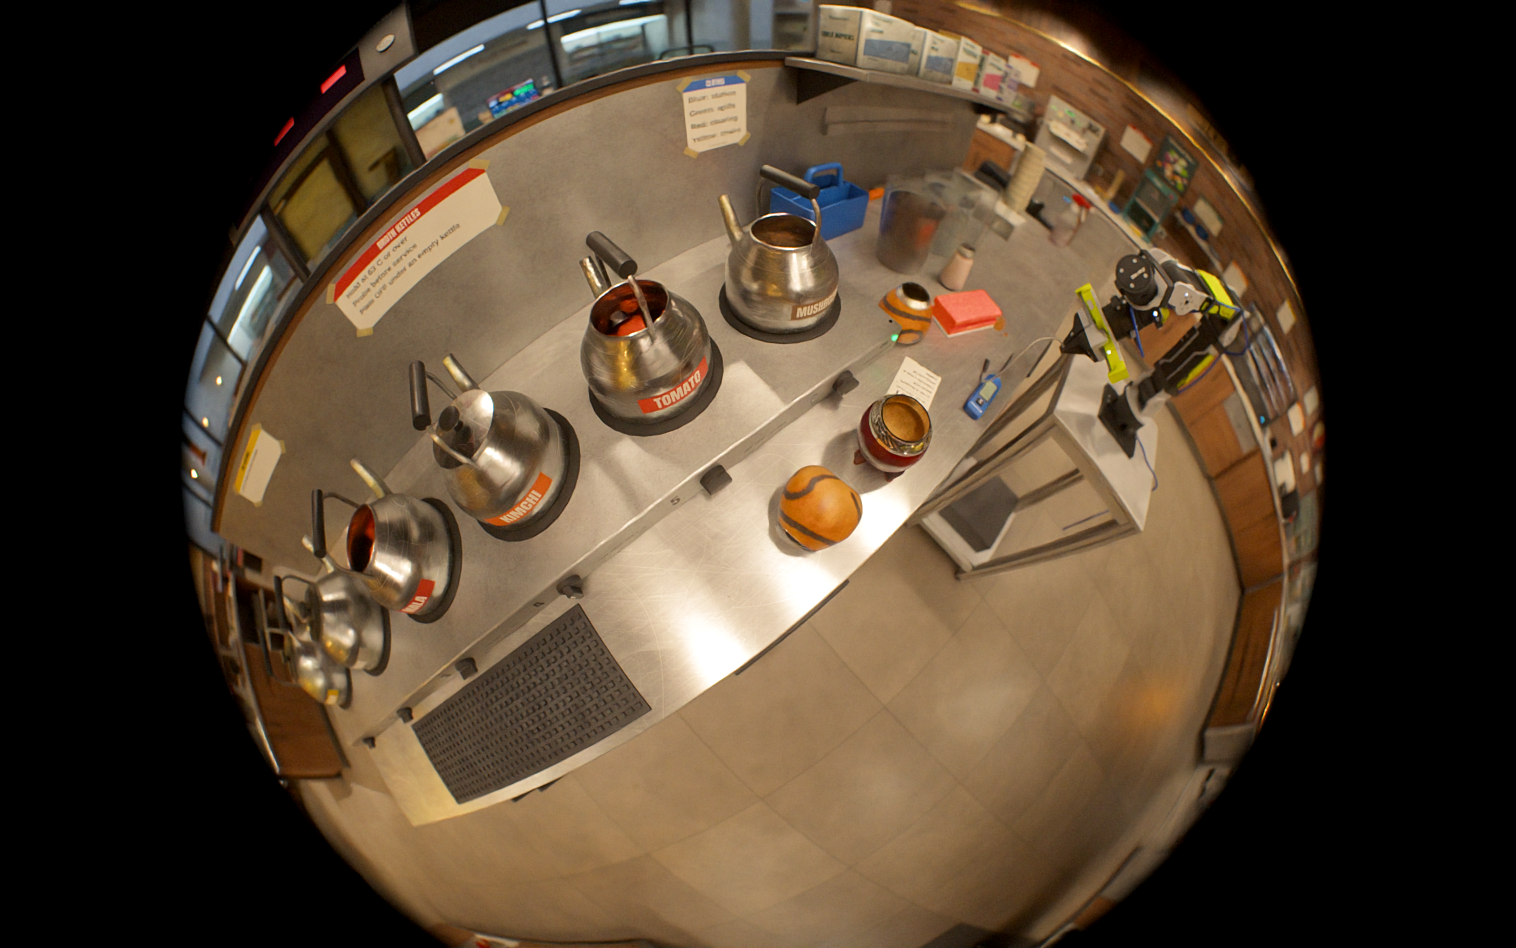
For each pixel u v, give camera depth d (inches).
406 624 12.86
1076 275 29.83
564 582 15.02
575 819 33.23
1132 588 45.95
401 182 7.79
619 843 31.98
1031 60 37.83
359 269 9.00
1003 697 41.58
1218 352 8.15
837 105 20.99
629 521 15.83
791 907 26.01
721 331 20.04
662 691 15.04
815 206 13.68
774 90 17.41
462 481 11.81
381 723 9.83
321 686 6.91
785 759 40.12
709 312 20.66
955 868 26.54
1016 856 24.15
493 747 12.49
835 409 21.00
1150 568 47.00
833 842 33.11
